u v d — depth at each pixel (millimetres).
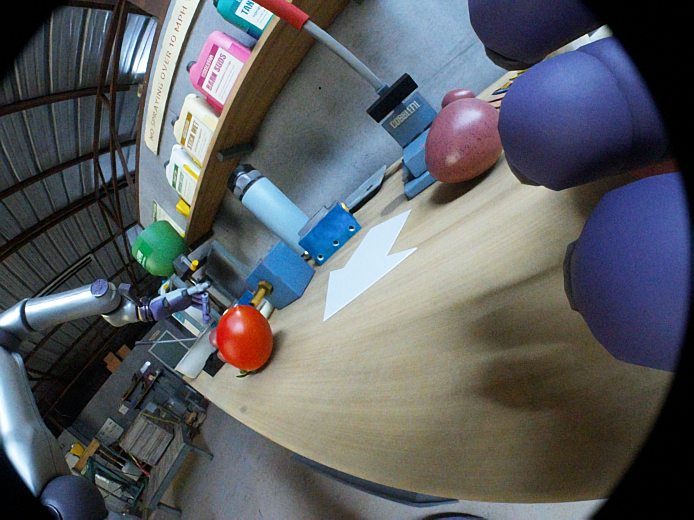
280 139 621
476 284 74
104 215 2776
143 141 799
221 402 205
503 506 248
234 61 358
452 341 66
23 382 117
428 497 52
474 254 86
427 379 63
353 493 609
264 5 159
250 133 605
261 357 171
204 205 752
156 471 1339
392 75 401
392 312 109
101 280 291
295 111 546
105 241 3146
